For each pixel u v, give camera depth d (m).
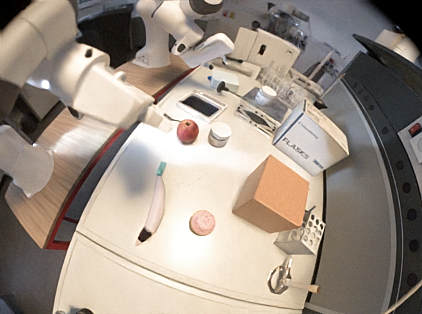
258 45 0.580
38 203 0.307
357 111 0.343
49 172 0.326
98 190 0.364
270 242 0.410
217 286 0.355
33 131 1.215
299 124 0.374
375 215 0.248
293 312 0.360
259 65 0.726
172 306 0.325
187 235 0.379
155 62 0.514
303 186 0.322
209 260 0.371
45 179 0.317
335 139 0.332
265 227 0.387
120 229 0.353
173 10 0.181
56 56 0.066
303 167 0.506
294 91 0.534
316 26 0.888
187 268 0.357
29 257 0.887
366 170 0.306
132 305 0.308
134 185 0.389
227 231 0.398
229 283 0.363
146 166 0.408
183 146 0.444
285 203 0.299
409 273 0.096
